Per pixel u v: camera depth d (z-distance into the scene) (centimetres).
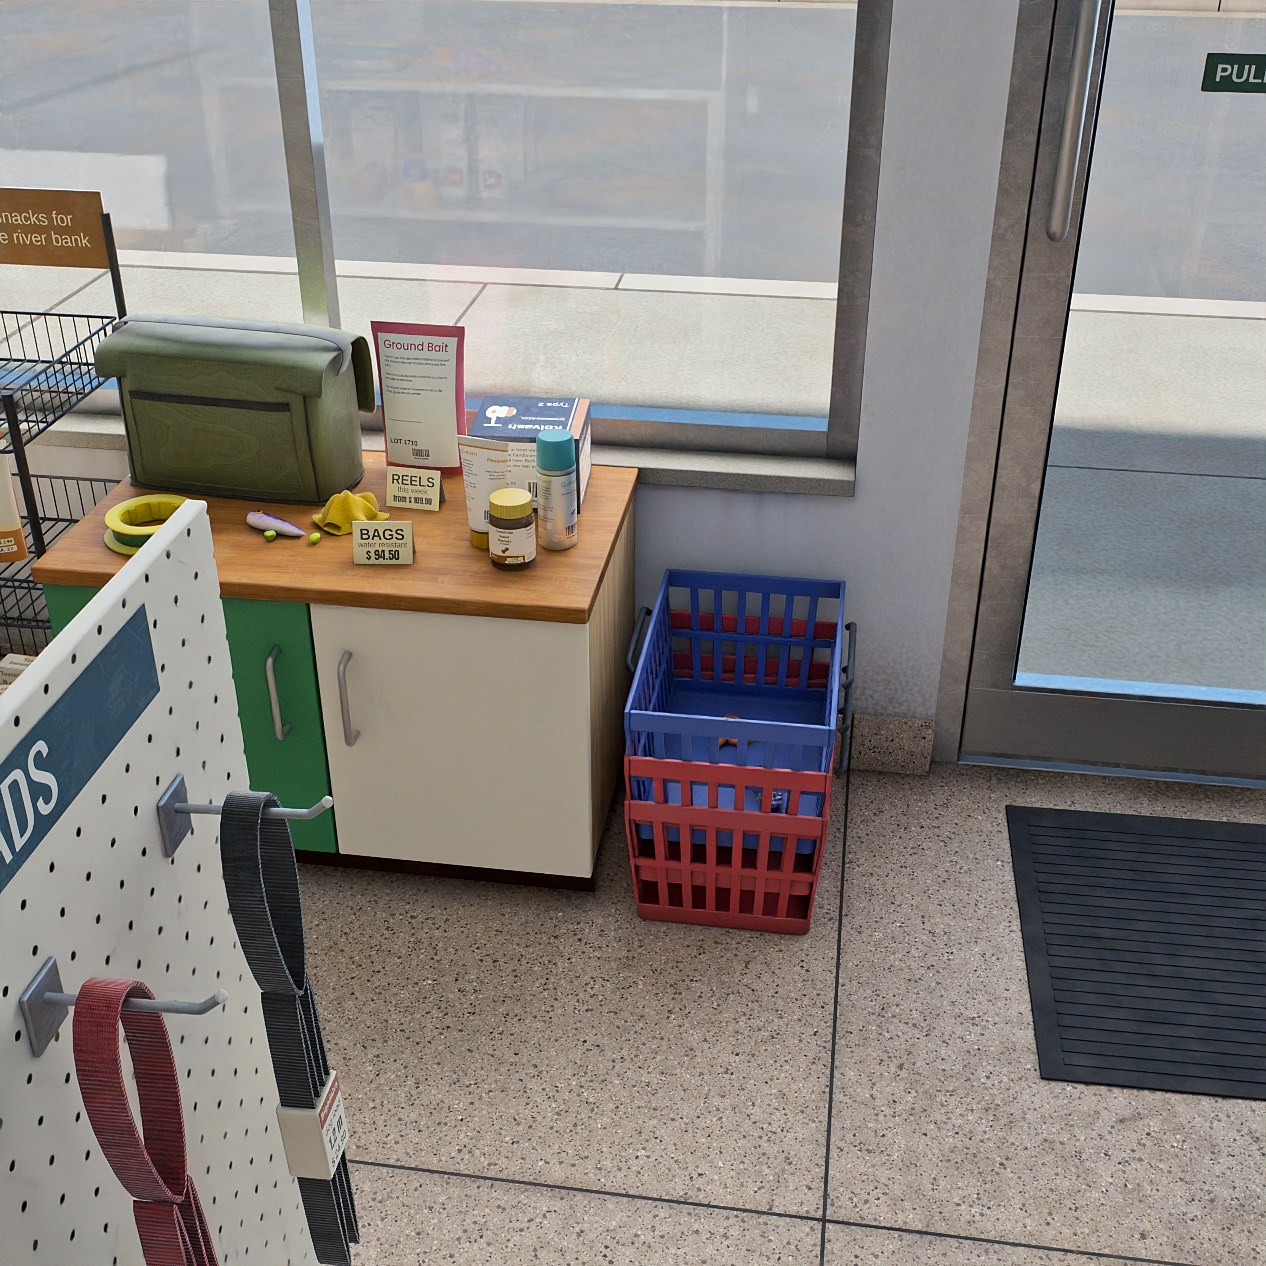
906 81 191.8
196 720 81.2
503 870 217.2
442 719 198.3
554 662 191.4
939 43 189.1
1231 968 202.6
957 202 198.2
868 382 212.0
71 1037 70.1
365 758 203.4
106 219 213.2
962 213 198.8
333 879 219.3
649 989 199.9
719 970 203.0
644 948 206.7
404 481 209.1
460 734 199.1
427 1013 196.1
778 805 208.7
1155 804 234.9
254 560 196.3
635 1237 166.7
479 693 195.4
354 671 196.7
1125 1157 176.2
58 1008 68.0
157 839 77.6
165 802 77.5
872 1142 178.0
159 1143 72.3
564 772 199.6
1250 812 233.1
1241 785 238.5
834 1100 183.5
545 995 198.9
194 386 204.3
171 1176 72.5
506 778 201.5
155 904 77.9
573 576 192.5
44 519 238.7
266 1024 84.0
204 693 82.0
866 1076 186.9
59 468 238.7
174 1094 71.3
